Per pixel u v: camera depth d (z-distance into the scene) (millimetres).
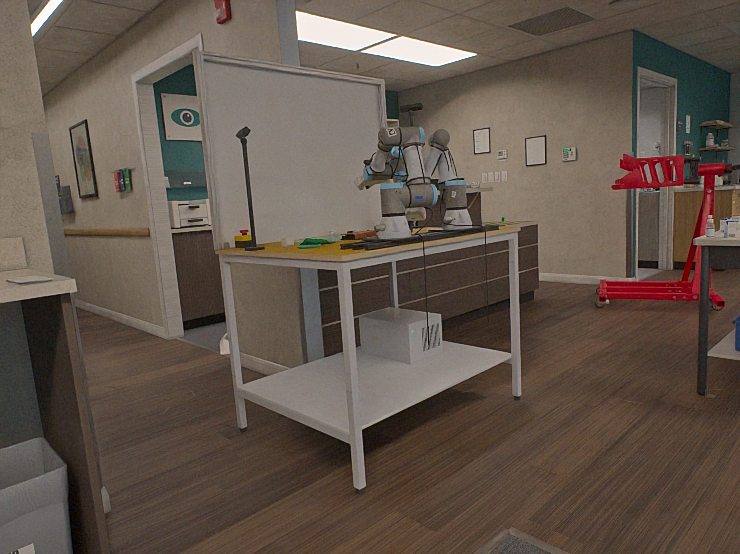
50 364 1471
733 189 5532
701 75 6373
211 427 2534
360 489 1871
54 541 1376
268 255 2036
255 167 2459
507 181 6023
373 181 2378
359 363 2632
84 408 1322
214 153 2312
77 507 1504
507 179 6019
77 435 1365
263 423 2540
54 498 1363
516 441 2187
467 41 4899
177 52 3450
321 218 2753
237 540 1660
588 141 5293
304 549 1595
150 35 3727
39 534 1349
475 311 4303
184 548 1638
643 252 6227
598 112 5180
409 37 4652
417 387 2249
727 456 1960
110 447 2389
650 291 4484
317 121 2694
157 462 2215
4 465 1511
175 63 3582
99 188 5027
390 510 1764
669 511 1659
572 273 5629
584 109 5273
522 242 4681
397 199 1958
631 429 2225
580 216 5471
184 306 4540
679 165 3944
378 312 2842
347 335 1779
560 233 5658
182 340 4274
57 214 1706
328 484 1953
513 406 2541
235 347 2398
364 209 2964
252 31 2827
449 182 2234
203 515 1808
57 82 5375
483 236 2286
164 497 1939
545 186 5699
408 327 2533
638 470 1906
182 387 3138
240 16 2887
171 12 3451
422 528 1658
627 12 4374
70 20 3722
